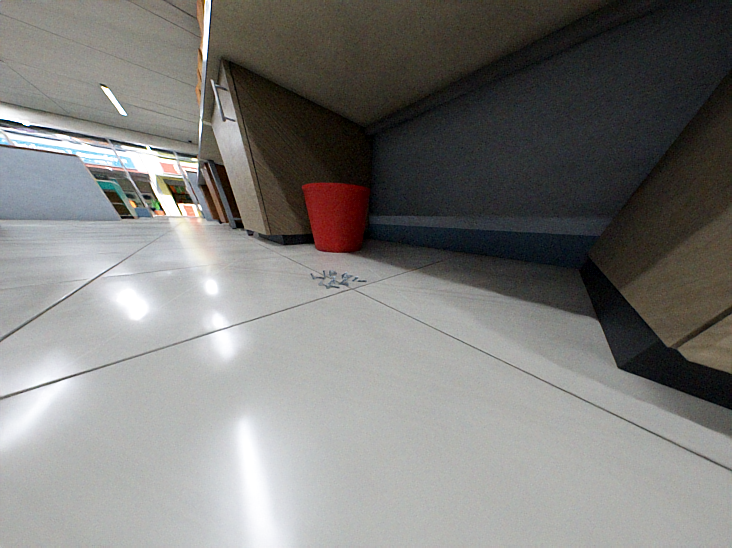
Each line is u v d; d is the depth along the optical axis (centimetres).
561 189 52.6
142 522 8.0
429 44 44.3
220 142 82.7
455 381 15.4
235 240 97.1
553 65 46.7
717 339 10.3
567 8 36.1
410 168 84.2
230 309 26.2
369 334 21.4
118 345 18.5
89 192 254.6
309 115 68.6
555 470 10.0
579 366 17.5
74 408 12.5
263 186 68.4
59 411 12.3
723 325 10.4
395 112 72.6
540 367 17.2
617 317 22.1
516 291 36.1
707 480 9.8
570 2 35.1
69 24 189.3
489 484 9.4
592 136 45.9
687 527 8.2
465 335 21.7
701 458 10.7
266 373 15.7
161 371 15.6
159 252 62.5
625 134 42.6
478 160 64.6
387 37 42.9
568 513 8.6
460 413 12.9
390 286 37.0
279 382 14.9
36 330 20.5
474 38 42.6
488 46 44.4
